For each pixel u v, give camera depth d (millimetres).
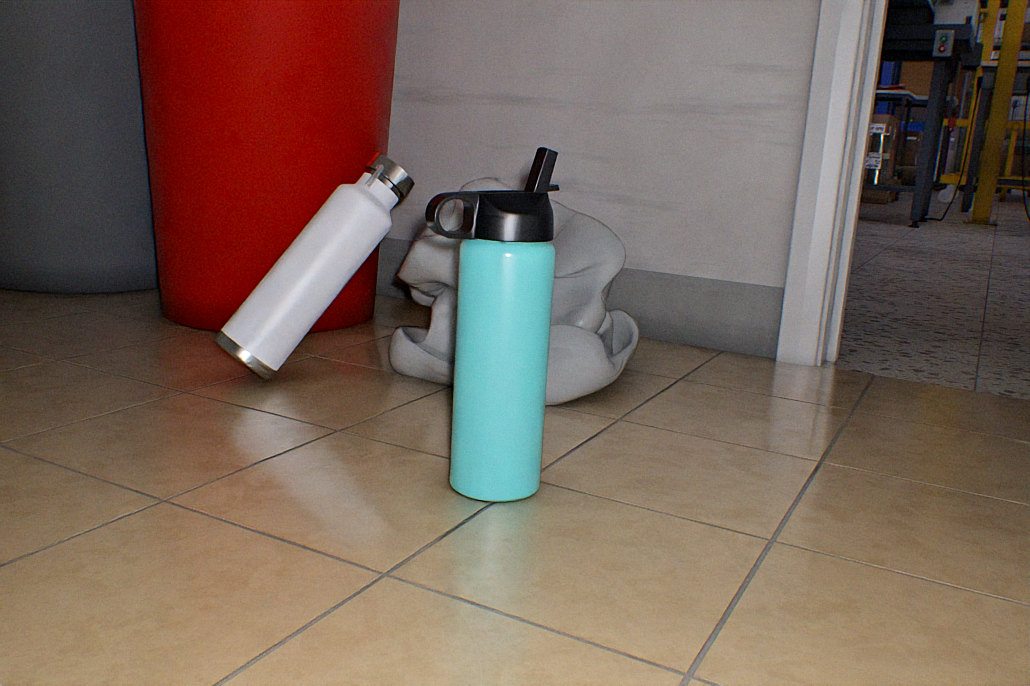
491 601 545
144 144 1383
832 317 1229
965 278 2222
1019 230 4012
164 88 1131
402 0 1415
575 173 1325
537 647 498
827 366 1209
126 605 516
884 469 817
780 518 694
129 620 501
